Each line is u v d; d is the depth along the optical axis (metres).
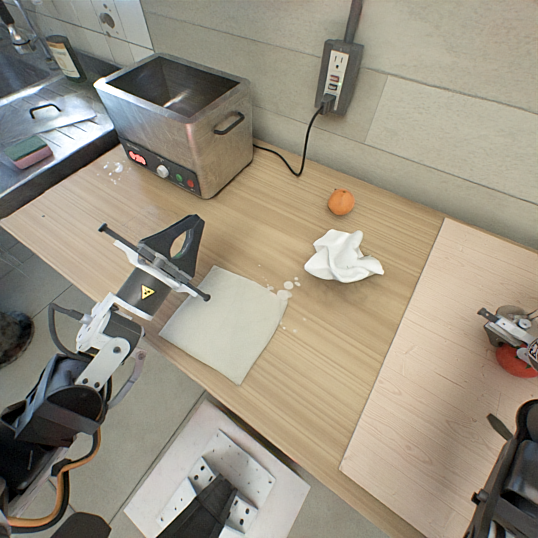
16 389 1.258
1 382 1.275
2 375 1.292
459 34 0.413
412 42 0.449
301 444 0.380
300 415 0.399
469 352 0.442
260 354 0.447
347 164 0.682
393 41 0.462
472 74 0.436
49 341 1.377
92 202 0.639
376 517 0.339
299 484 0.692
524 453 0.207
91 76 0.981
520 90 0.418
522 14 0.366
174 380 1.272
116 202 0.638
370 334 0.463
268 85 0.651
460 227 0.582
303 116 0.656
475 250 0.549
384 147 0.599
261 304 0.489
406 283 0.515
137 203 0.636
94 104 0.889
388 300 0.496
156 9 0.676
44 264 1.628
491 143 0.486
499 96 0.436
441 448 0.373
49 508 1.033
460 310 0.481
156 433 1.159
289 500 0.676
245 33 0.594
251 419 0.397
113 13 0.758
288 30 0.542
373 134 0.592
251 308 0.485
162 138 0.542
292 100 0.643
